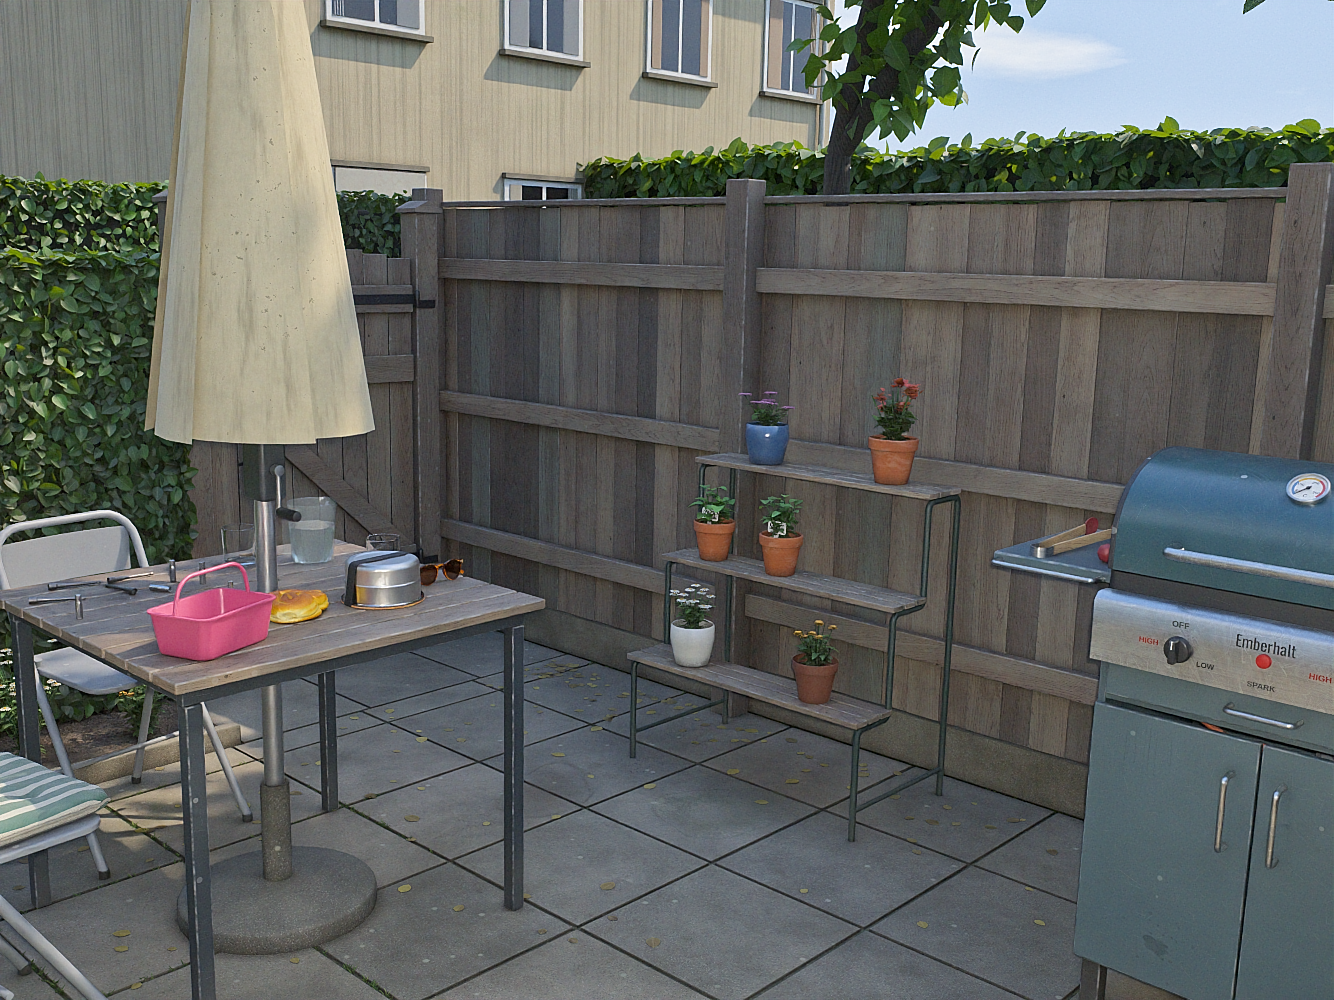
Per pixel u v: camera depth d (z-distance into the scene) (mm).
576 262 4641
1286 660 2286
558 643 5013
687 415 4424
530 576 5088
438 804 3609
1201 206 3188
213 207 2594
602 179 15848
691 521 4471
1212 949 2480
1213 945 2478
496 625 2875
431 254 5031
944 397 3735
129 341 4085
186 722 2366
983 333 3631
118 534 3546
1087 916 2650
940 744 3710
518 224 4880
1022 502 3613
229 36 2568
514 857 3010
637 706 4422
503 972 2777
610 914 3030
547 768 3876
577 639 4935
